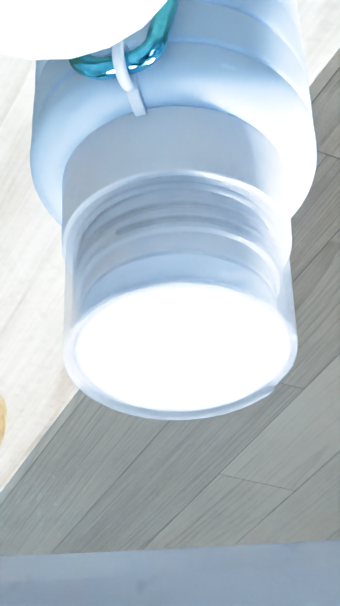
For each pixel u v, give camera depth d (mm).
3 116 417
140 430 2232
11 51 229
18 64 400
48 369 531
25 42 224
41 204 451
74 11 217
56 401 550
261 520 2504
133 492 2403
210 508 2460
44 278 484
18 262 476
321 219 1805
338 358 2075
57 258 475
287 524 2520
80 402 2158
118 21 224
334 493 2426
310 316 1984
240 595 80
